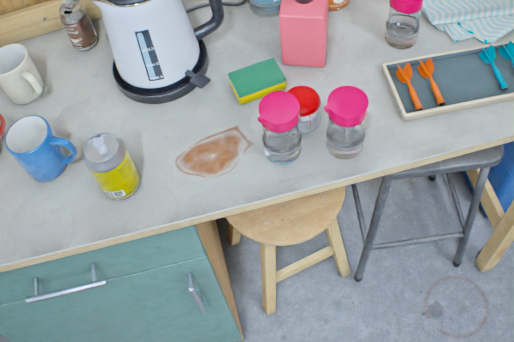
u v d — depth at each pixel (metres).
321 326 1.659
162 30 0.907
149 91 1.002
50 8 1.094
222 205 0.898
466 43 1.035
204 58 1.036
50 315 1.123
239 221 1.361
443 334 1.611
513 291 1.656
